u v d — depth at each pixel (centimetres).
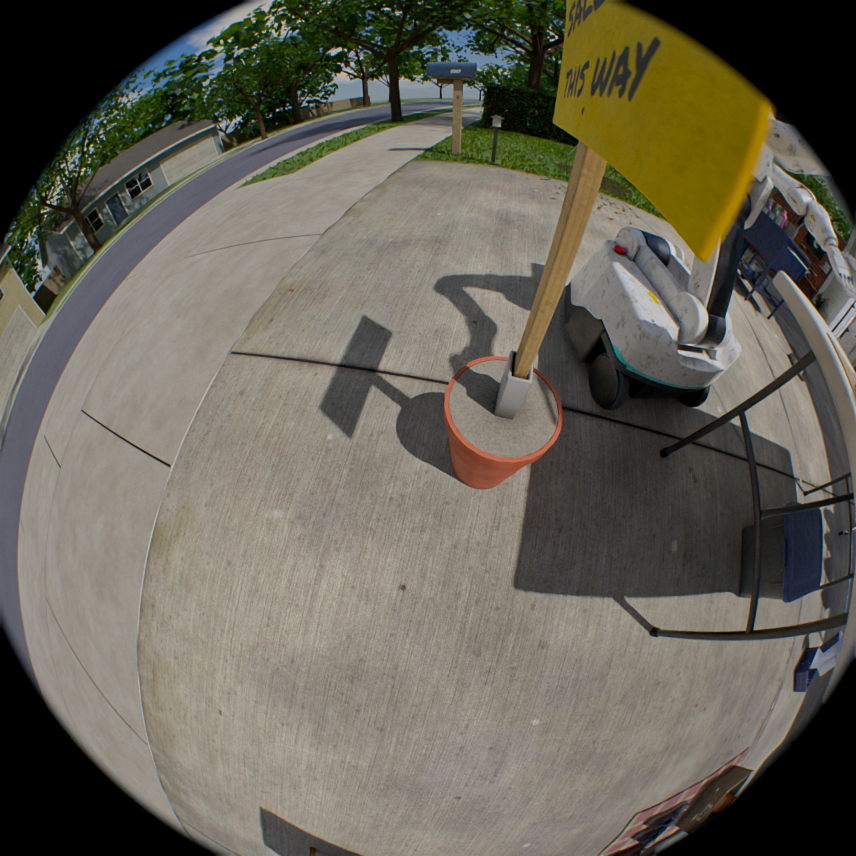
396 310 108.6
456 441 53.0
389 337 102.5
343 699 54.6
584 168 14.5
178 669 50.0
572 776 38.1
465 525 75.8
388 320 106.3
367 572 70.5
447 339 101.9
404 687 57.1
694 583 63.9
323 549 72.7
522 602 66.9
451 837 25.7
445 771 43.7
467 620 65.3
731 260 39.3
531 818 29.0
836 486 65.9
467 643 62.6
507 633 63.5
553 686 55.7
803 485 72.3
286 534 74.0
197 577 66.1
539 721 50.8
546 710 52.3
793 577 34.0
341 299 112.5
